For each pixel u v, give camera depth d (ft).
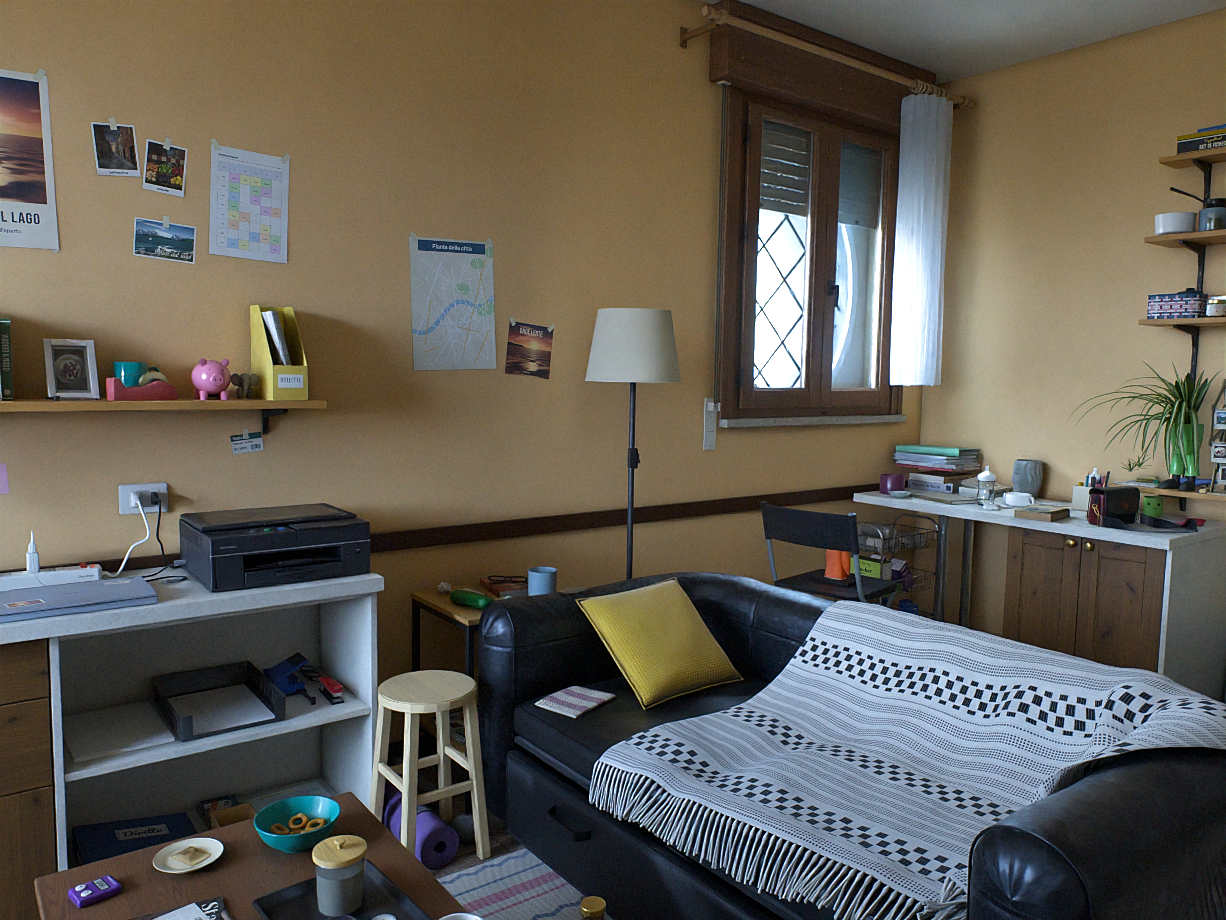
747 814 5.723
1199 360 11.644
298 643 8.832
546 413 10.451
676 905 6.091
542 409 10.413
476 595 8.803
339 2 8.629
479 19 9.527
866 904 4.937
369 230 8.994
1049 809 4.416
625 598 8.363
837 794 6.026
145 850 5.278
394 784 7.561
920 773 6.416
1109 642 10.737
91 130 7.485
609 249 10.803
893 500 12.952
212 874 5.043
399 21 9.002
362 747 8.151
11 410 6.684
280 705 7.576
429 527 9.665
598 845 6.792
